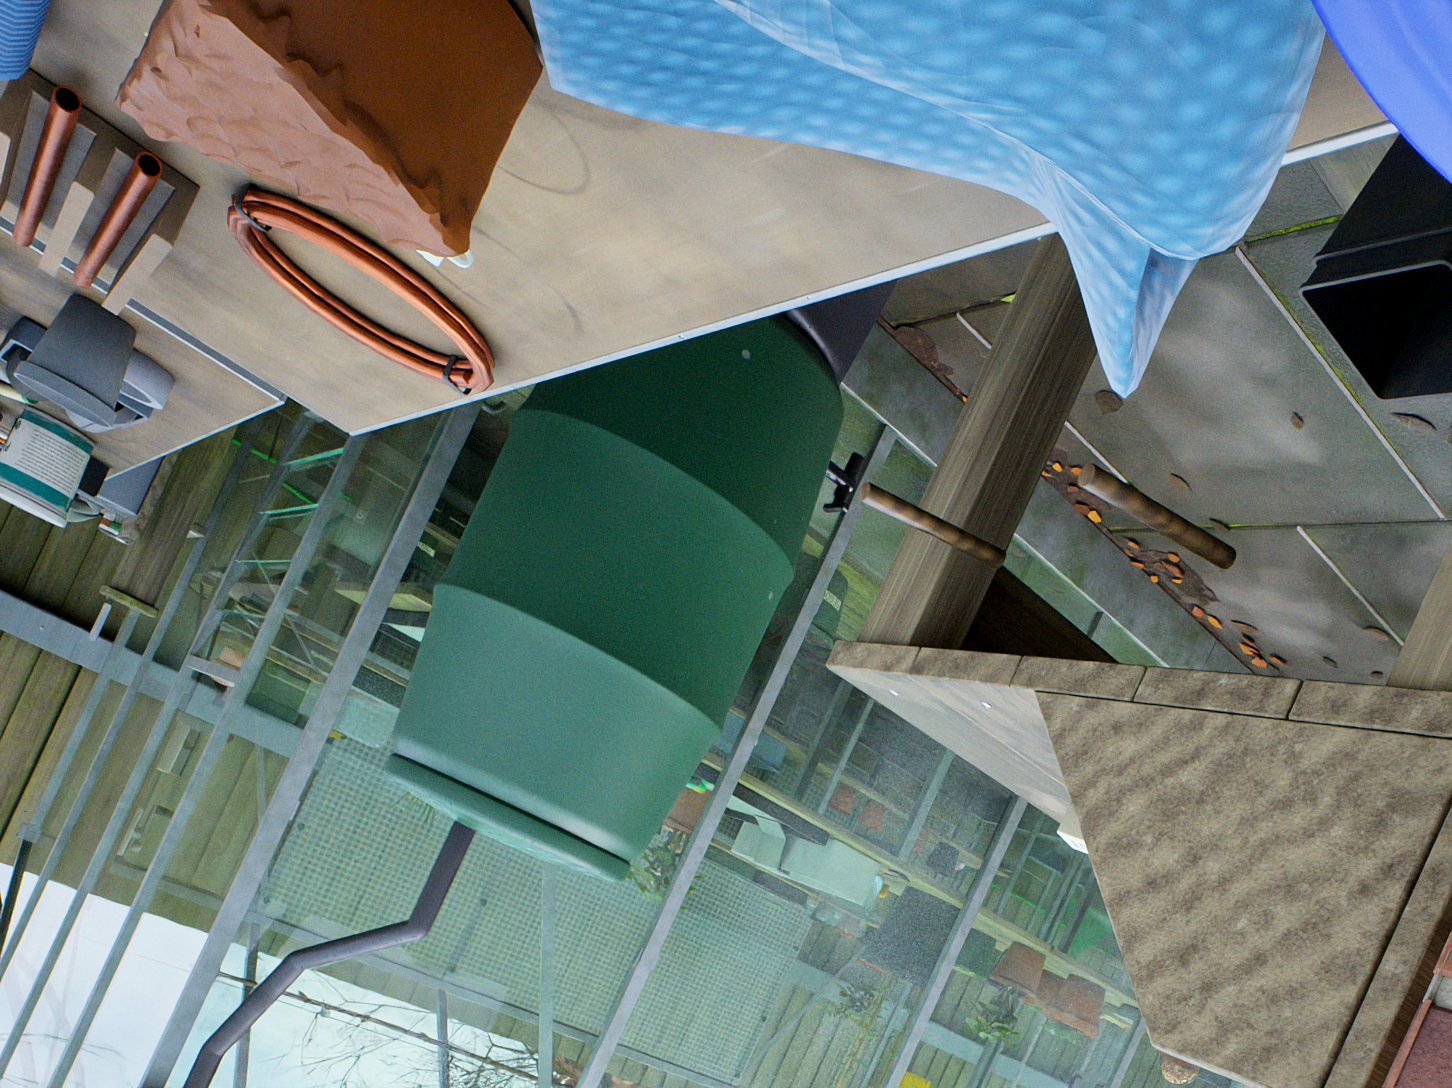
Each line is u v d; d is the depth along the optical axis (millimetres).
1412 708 583
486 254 524
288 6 311
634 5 313
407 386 743
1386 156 980
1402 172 958
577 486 1645
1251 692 653
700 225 428
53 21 494
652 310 506
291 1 311
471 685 1658
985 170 310
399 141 343
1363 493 2105
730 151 380
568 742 1678
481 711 1656
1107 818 695
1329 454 2039
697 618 1722
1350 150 1036
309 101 321
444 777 1675
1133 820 681
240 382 1170
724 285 460
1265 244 1646
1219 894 625
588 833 1743
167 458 2506
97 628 3006
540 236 487
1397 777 576
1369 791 584
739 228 419
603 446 1644
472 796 1671
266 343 785
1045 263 938
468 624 1663
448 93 349
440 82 346
